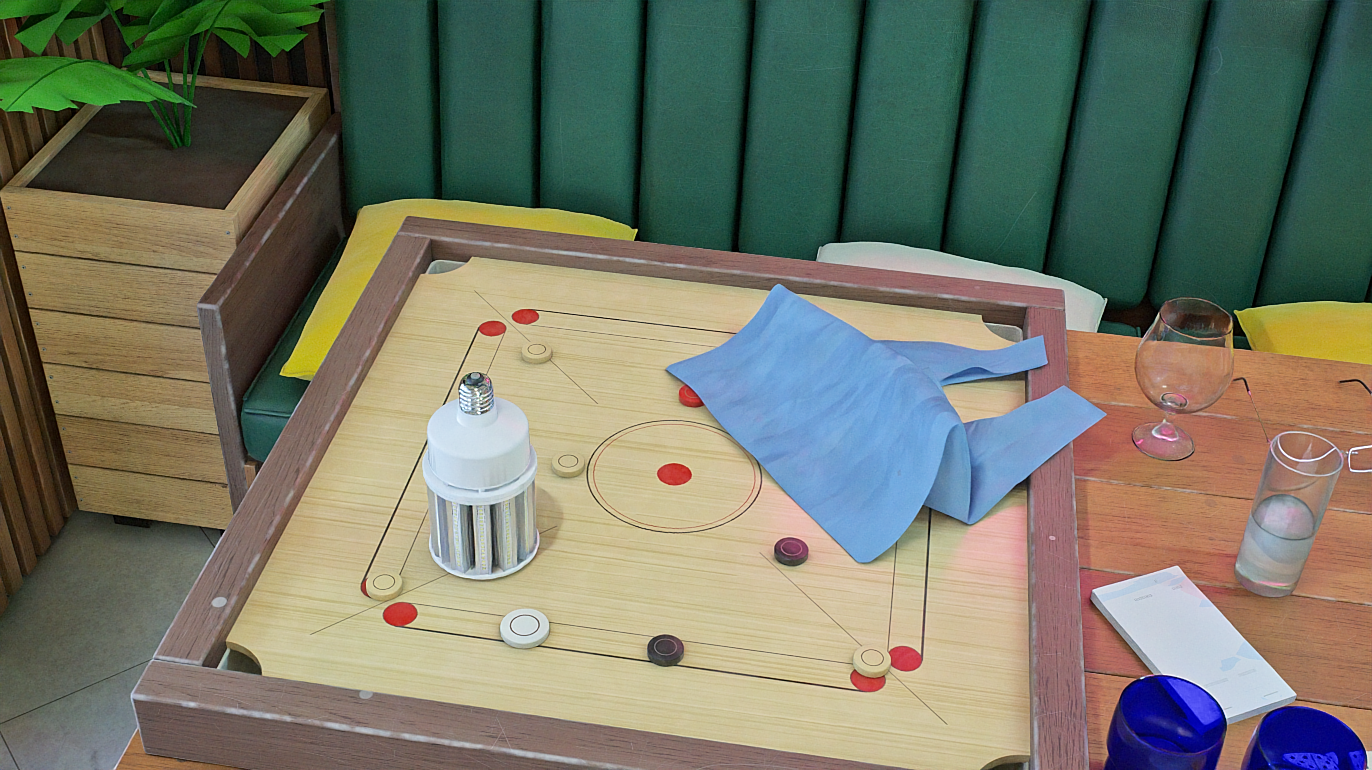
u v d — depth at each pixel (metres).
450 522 1.383
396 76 2.382
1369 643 1.462
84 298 2.349
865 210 2.376
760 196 2.390
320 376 1.609
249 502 1.456
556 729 1.258
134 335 2.376
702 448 1.571
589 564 1.436
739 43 2.288
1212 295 2.359
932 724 1.302
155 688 1.277
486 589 1.407
